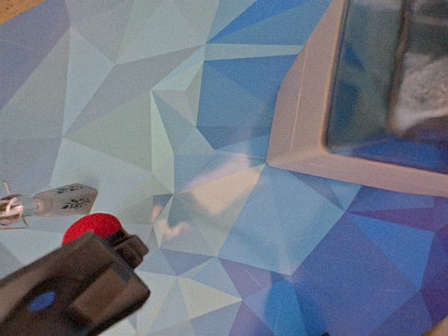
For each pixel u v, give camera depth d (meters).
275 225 0.357
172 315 0.343
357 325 0.341
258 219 0.358
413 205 0.360
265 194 0.363
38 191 0.365
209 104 0.380
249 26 0.395
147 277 0.349
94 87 0.384
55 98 0.382
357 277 0.348
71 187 0.336
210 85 0.384
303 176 0.366
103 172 0.368
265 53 0.390
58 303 0.128
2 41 0.393
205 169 0.368
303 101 0.222
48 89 0.384
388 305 0.344
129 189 0.365
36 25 0.396
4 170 0.369
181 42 0.393
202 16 0.398
